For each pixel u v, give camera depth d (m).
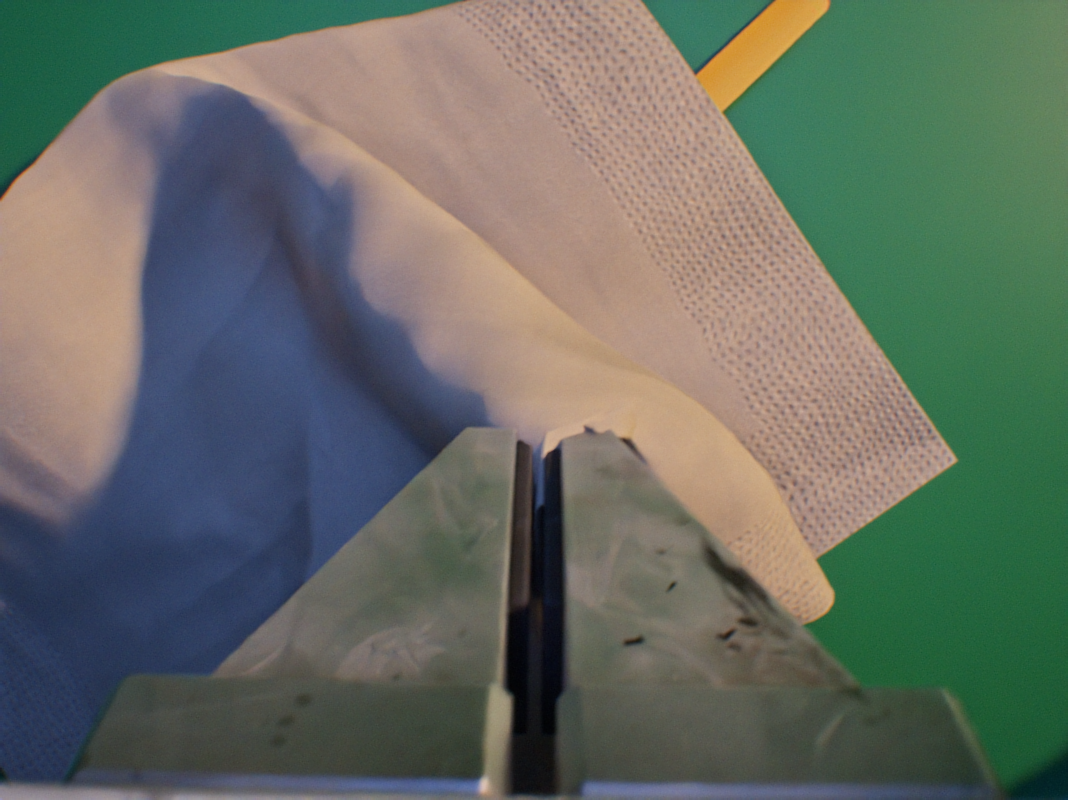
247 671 0.074
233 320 0.194
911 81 0.201
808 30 0.202
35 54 0.206
